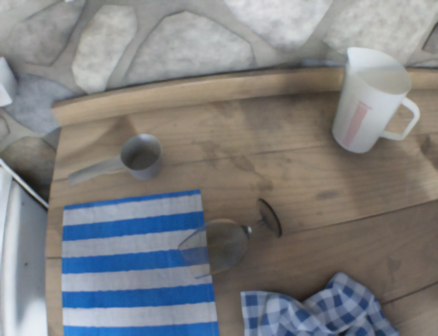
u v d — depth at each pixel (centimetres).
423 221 49.5
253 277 46.4
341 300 41.6
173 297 44.9
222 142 59.2
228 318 43.2
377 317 41.4
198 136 60.1
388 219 50.2
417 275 44.4
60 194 54.3
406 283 44.0
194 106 64.0
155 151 57.4
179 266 47.5
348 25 53.2
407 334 39.3
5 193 61.7
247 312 43.5
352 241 48.6
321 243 48.8
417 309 41.3
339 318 39.8
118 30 48.4
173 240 49.7
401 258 46.3
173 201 53.2
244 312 43.5
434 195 52.0
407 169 55.3
